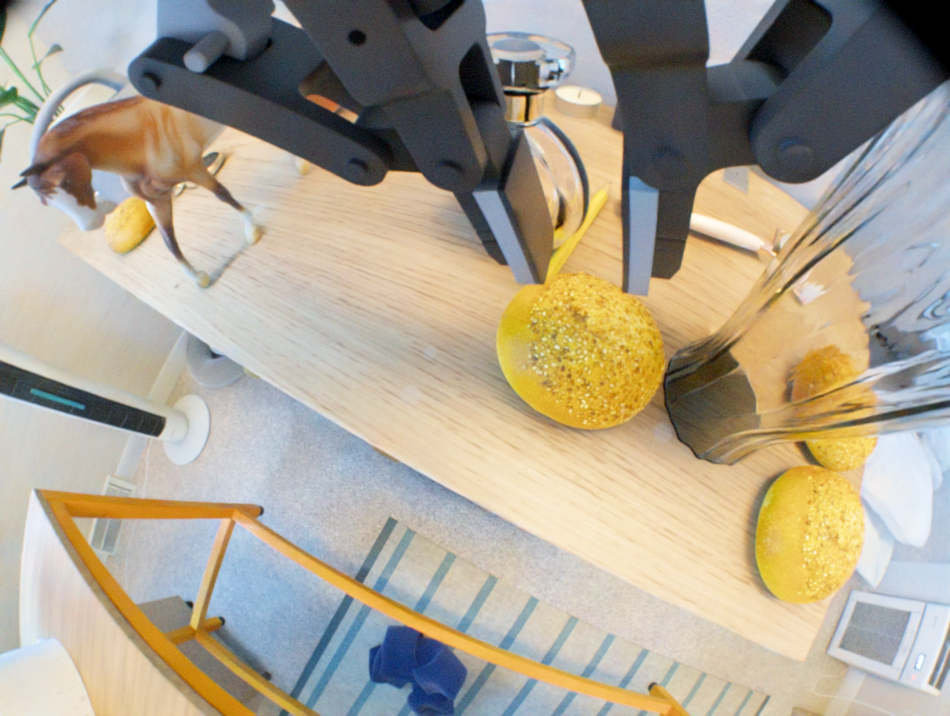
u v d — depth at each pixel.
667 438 0.144
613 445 0.147
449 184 0.053
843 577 0.088
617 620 0.821
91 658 0.214
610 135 0.187
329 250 0.187
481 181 0.057
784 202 0.162
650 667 0.772
